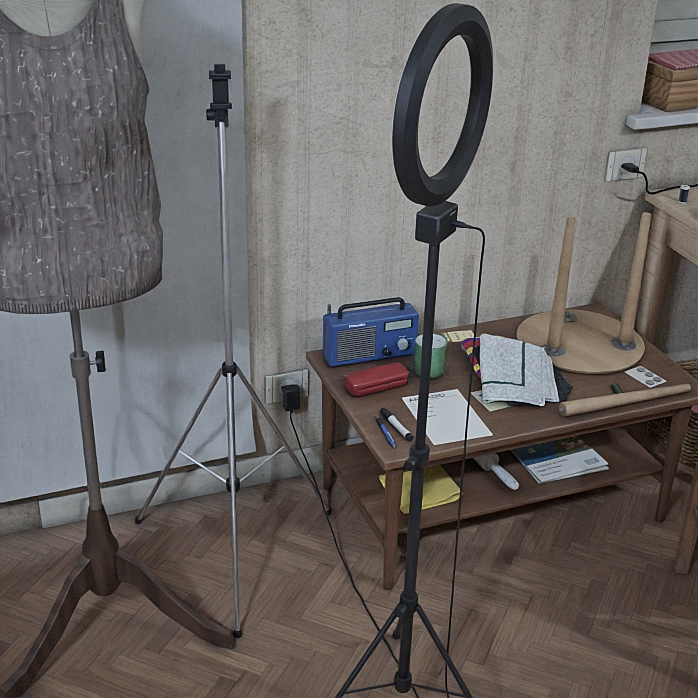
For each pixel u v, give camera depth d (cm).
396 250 286.1
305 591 267.8
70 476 274.5
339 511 295.4
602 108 288.6
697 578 275.8
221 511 294.0
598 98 286.7
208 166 252.9
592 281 315.9
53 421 269.0
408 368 279.8
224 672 244.2
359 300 289.3
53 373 263.2
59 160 185.2
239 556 278.4
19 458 269.3
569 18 272.2
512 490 280.8
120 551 242.6
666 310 332.3
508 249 299.4
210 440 286.4
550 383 269.8
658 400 269.6
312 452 306.7
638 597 269.1
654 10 280.1
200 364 277.2
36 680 240.8
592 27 275.8
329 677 243.8
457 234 290.8
